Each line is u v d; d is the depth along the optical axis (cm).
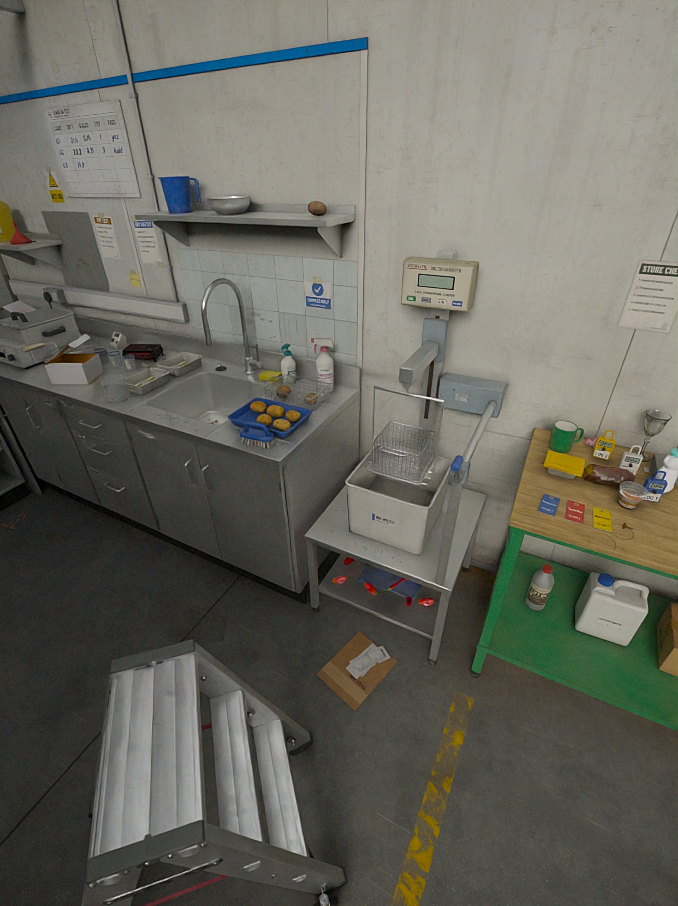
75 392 204.6
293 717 166.7
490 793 145.0
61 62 192.8
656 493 132.4
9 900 123.8
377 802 143.5
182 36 163.0
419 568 163.6
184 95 173.8
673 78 110.8
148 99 181.9
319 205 160.3
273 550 189.2
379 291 177.9
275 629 198.9
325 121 154.6
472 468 199.5
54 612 207.8
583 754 154.1
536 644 166.8
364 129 149.9
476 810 141.2
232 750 110.1
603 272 139.3
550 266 145.4
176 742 91.8
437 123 139.9
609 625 162.5
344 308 188.4
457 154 141.7
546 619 175.9
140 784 85.4
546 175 133.6
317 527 183.0
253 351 221.0
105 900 78.7
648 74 112.5
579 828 136.4
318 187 167.7
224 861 85.9
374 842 134.8
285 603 210.8
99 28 176.5
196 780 85.9
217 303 220.2
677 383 144.9
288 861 99.7
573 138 126.2
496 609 153.6
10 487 269.1
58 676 181.1
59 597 215.2
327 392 193.5
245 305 212.5
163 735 92.9
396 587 199.2
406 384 147.0
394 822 138.9
